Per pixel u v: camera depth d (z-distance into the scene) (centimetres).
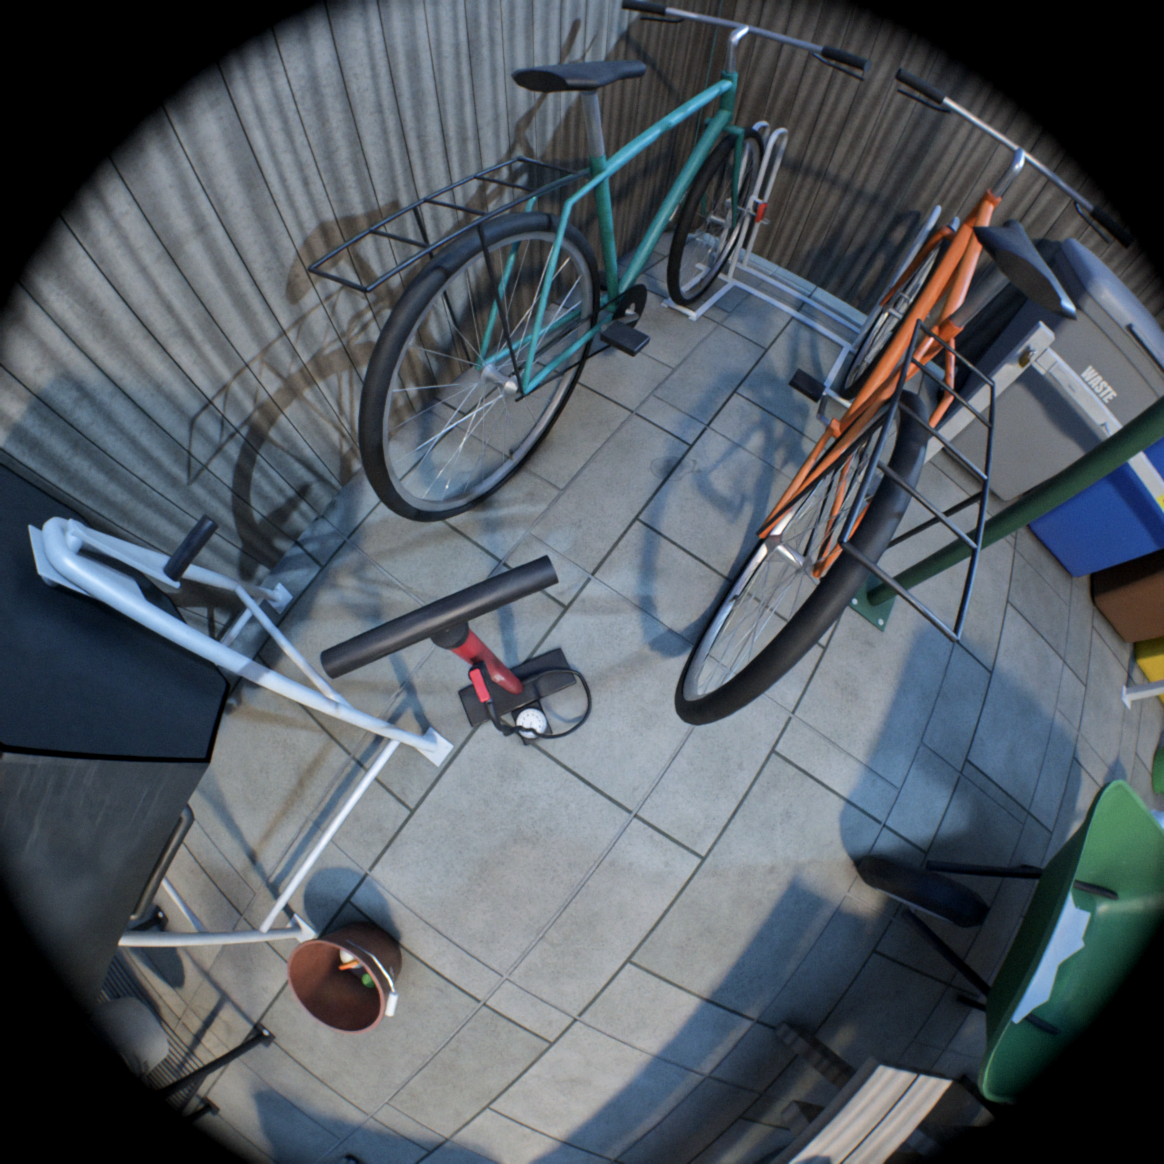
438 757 91.9
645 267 148.7
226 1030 61.7
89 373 35.1
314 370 77.1
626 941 81.2
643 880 85.9
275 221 47.0
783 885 85.6
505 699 95.9
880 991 74.8
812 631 42.5
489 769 92.3
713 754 95.1
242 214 41.2
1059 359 60.9
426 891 82.8
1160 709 99.4
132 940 36.7
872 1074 36.6
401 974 75.4
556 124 74.2
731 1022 74.1
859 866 78.7
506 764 92.8
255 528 87.4
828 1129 32.9
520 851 87.0
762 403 127.2
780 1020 73.8
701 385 128.0
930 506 30.9
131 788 23.2
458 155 64.4
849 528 29.2
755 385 129.6
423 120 51.7
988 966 73.7
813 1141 32.2
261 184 39.8
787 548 71.6
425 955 77.6
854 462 122.4
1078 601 113.0
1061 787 91.1
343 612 101.5
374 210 61.1
